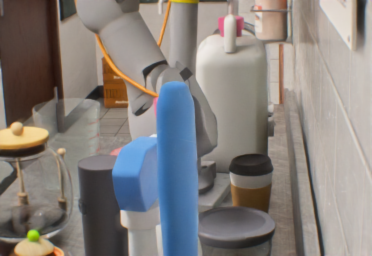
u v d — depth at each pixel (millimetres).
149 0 5729
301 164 1046
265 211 1056
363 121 470
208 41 1319
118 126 5095
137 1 993
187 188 505
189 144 500
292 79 1829
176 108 490
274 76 3061
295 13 1595
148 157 586
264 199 1045
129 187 572
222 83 1261
